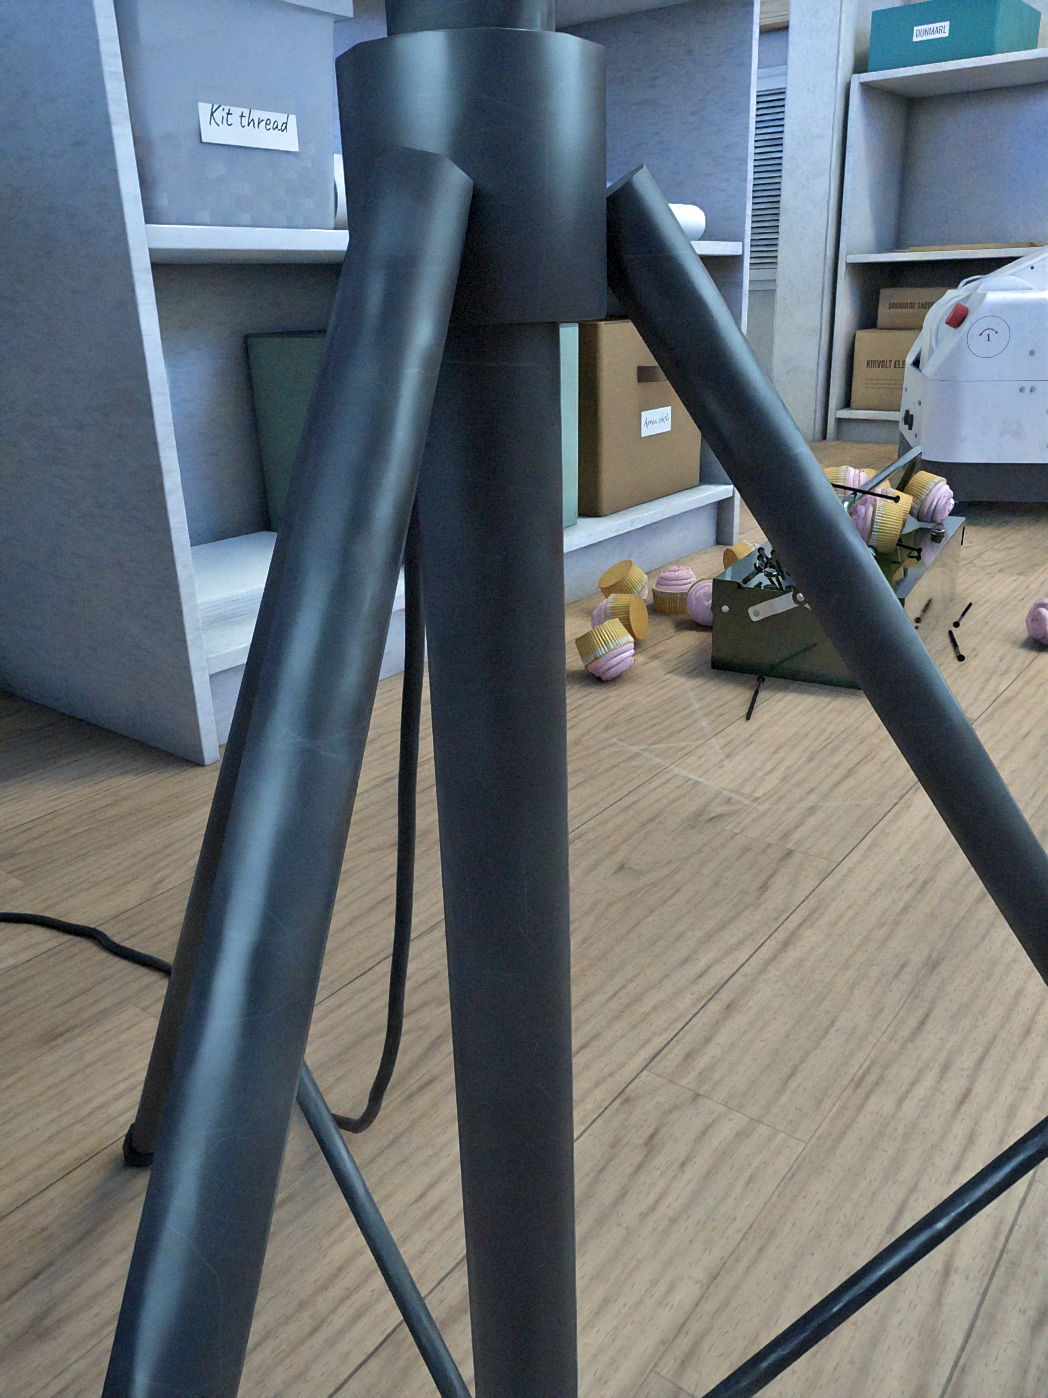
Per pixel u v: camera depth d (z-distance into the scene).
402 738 0.333
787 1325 0.447
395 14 0.165
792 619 1.143
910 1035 0.615
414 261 0.150
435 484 0.187
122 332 0.874
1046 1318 0.447
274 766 0.135
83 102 0.818
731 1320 0.450
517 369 0.179
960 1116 0.555
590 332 1.429
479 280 0.165
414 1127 0.558
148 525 0.933
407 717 0.329
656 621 1.383
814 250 2.724
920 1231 0.286
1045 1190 0.509
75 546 1.016
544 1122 0.234
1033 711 1.065
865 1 2.628
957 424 1.796
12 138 0.886
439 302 0.152
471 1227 0.251
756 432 0.195
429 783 0.947
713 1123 0.555
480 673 0.196
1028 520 1.888
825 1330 0.288
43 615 1.093
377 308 0.148
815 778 0.935
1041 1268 0.469
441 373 0.179
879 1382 0.423
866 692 0.226
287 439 1.345
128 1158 0.533
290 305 1.400
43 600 1.084
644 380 1.513
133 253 0.841
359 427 0.145
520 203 0.162
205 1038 0.129
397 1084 0.589
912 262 2.947
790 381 2.863
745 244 1.604
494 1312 0.254
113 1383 0.123
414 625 0.313
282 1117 0.131
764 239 3.230
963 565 1.608
